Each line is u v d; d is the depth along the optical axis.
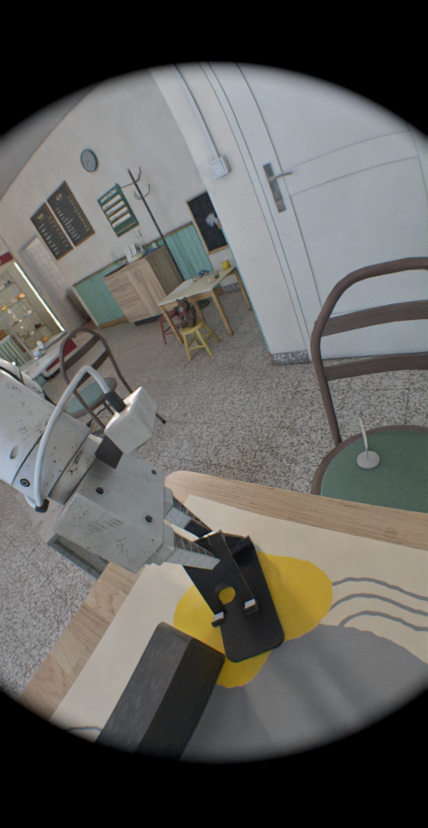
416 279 1.330
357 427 1.390
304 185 1.281
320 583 0.310
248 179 1.368
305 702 0.234
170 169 3.154
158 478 0.312
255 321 2.840
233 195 1.456
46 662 0.363
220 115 1.205
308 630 0.281
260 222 1.494
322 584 0.309
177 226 3.638
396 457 0.673
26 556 1.718
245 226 1.545
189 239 3.680
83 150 3.393
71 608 1.303
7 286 4.253
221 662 0.286
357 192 1.204
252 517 0.410
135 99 2.698
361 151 1.078
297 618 0.294
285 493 0.417
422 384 1.397
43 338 4.945
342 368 0.727
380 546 0.310
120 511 0.223
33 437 0.219
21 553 1.760
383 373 1.576
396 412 1.350
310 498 0.395
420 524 0.308
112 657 0.338
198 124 1.273
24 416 0.221
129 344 4.157
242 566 0.359
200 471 1.631
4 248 5.575
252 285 1.775
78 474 0.235
